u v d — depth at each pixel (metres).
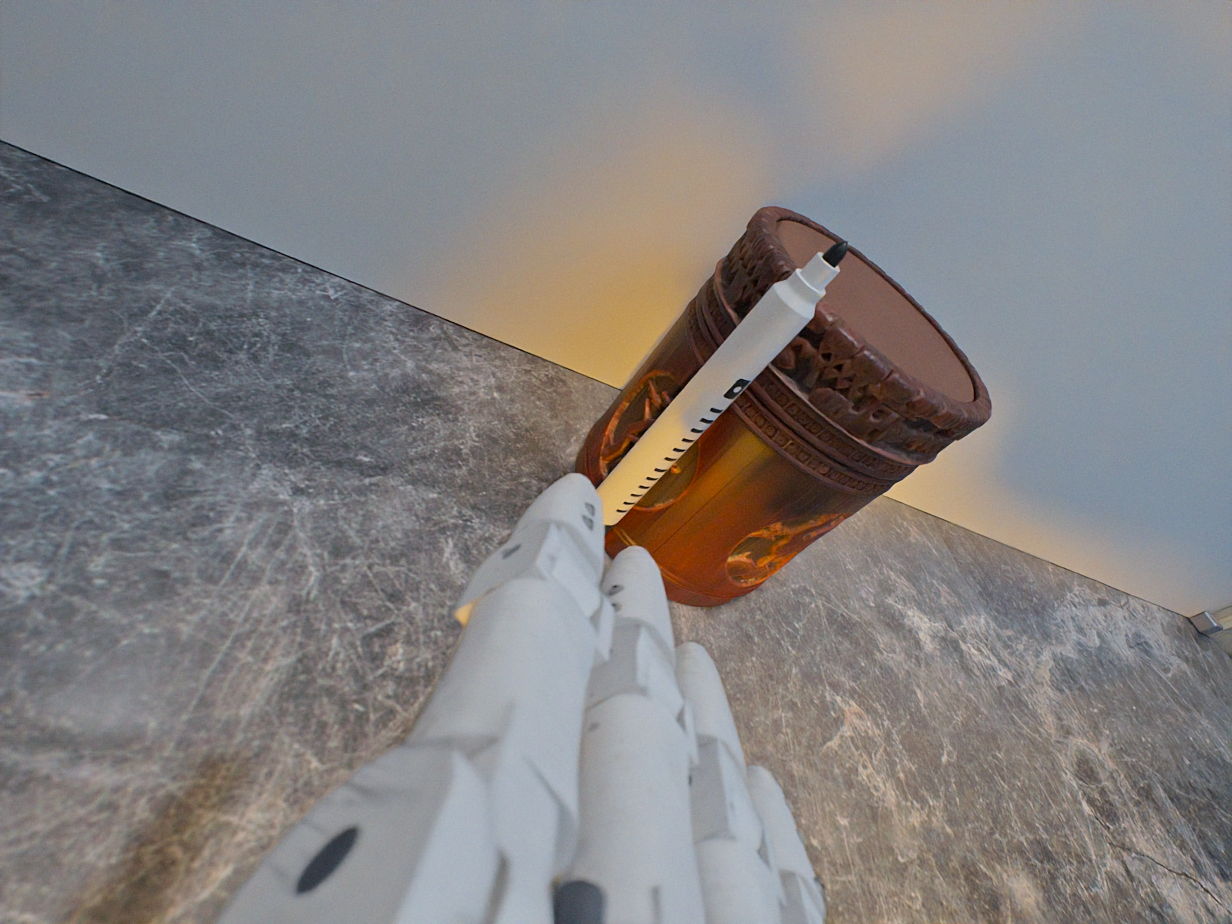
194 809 0.151
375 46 0.231
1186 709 0.527
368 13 0.224
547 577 0.067
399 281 0.303
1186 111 0.277
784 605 0.323
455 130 0.255
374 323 0.292
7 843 0.132
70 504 0.178
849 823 0.256
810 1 0.234
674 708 0.083
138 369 0.214
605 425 0.282
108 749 0.149
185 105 0.240
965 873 0.273
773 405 0.212
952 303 0.344
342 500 0.225
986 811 0.307
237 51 0.229
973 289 0.338
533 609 0.061
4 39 0.220
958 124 0.272
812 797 0.254
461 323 0.324
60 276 0.221
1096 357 0.385
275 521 0.207
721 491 0.236
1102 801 0.368
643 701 0.073
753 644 0.292
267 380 0.240
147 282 0.239
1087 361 0.386
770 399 0.212
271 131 0.249
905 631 0.370
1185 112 0.277
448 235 0.288
